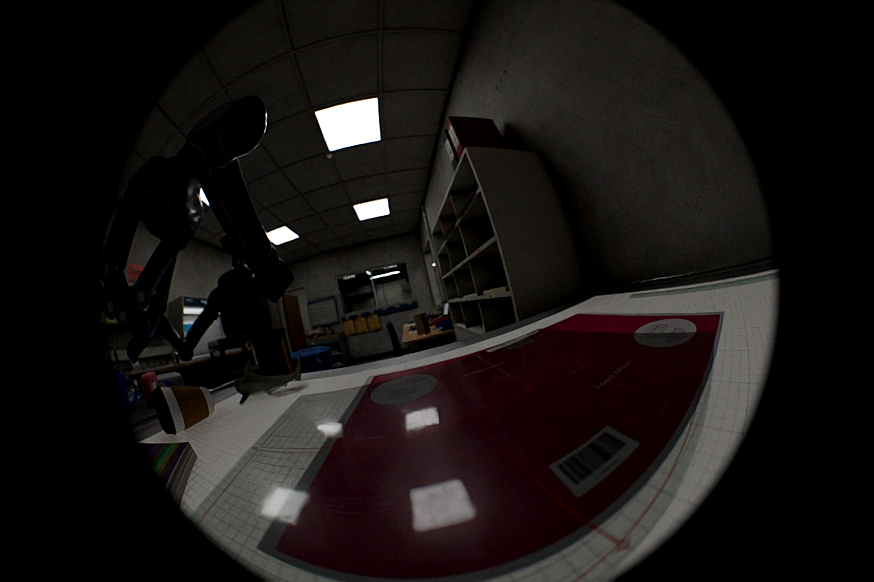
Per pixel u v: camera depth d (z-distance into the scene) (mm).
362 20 346
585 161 476
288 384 296
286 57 382
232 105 63
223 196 156
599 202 487
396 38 569
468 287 1175
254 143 130
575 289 613
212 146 70
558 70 340
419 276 4599
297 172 1613
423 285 4592
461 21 462
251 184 1363
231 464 51
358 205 2789
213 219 1398
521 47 387
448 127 799
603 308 323
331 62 610
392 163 2080
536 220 612
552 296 590
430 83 1061
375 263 4457
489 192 591
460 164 689
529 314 568
